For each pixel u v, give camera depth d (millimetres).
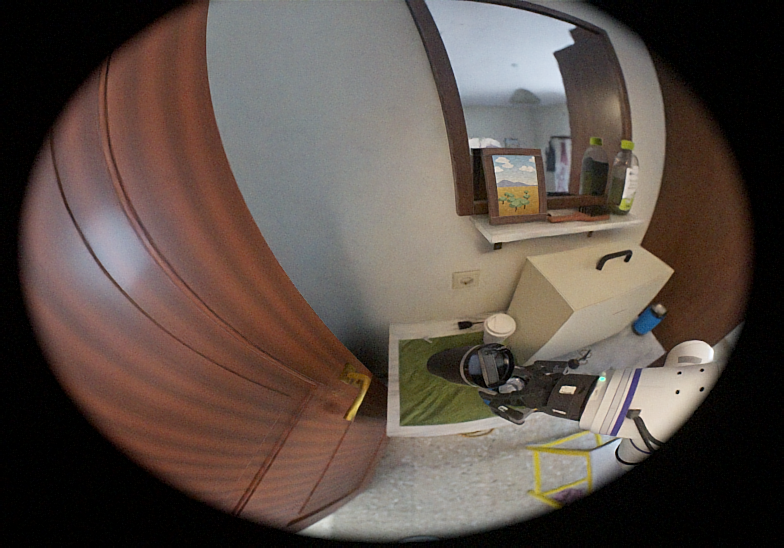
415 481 381
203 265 146
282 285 244
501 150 308
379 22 164
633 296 243
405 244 502
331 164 383
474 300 634
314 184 410
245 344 181
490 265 539
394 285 592
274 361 214
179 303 124
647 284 222
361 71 253
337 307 668
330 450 252
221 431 97
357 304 653
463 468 421
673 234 285
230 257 175
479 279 566
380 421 575
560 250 500
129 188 73
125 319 70
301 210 449
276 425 178
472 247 503
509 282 582
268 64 221
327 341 327
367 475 386
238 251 185
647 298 262
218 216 160
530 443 457
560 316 288
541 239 479
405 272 559
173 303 119
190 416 79
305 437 207
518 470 300
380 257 529
